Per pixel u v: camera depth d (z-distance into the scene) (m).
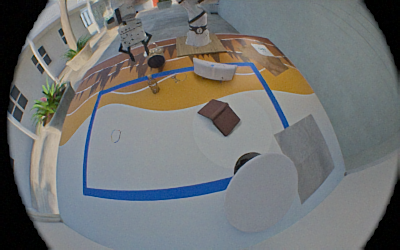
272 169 0.264
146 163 0.375
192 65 0.599
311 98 0.533
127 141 0.408
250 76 0.571
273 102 0.500
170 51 0.674
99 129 0.425
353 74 0.430
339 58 0.538
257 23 1.674
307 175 0.349
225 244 0.258
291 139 0.419
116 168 0.358
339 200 0.194
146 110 0.470
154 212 0.303
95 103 0.494
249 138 0.423
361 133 0.435
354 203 0.105
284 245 0.178
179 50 0.653
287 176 0.265
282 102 0.503
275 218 0.251
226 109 0.432
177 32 2.412
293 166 0.267
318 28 0.619
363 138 0.406
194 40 0.643
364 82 0.317
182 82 0.540
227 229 0.284
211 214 0.309
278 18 1.138
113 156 0.377
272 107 0.487
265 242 0.238
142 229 0.268
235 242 0.260
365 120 0.377
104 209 0.276
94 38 3.672
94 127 0.429
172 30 2.503
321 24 0.550
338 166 0.346
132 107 0.477
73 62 1.777
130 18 0.252
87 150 0.375
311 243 0.118
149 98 0.498
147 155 0.388
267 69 0.608
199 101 0.491
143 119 0.451
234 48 0.699
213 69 0.461
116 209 0.287
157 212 0.304
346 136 0.642
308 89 0.566
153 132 0.427
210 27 2.571
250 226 0.249
